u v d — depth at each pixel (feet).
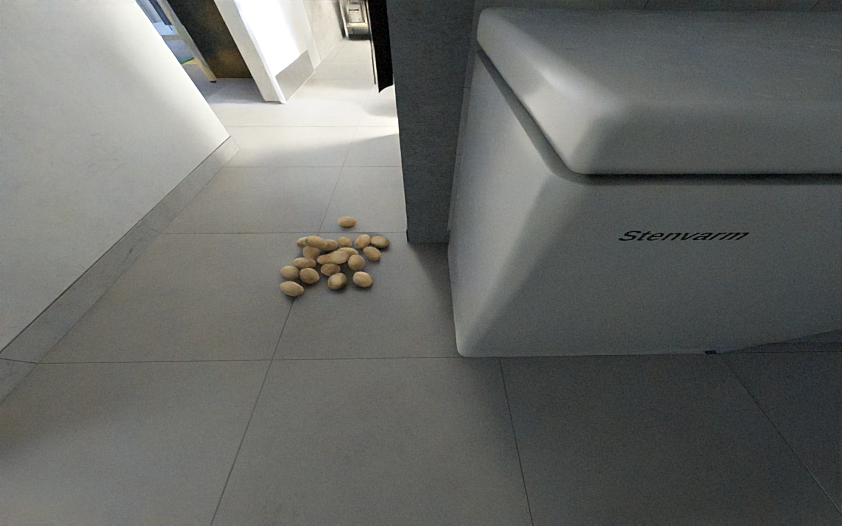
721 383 2.626
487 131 1.345
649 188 0.667
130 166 3.606
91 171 3.179
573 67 0.657
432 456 2.222
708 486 2.109
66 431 2.317
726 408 2.479
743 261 1.008
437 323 3.034
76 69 3.054
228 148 5.405
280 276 3.463
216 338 2.893
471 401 2.501
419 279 3.449
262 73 7.069
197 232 4.002
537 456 2.227
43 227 2.769
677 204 0.721
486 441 2.294
